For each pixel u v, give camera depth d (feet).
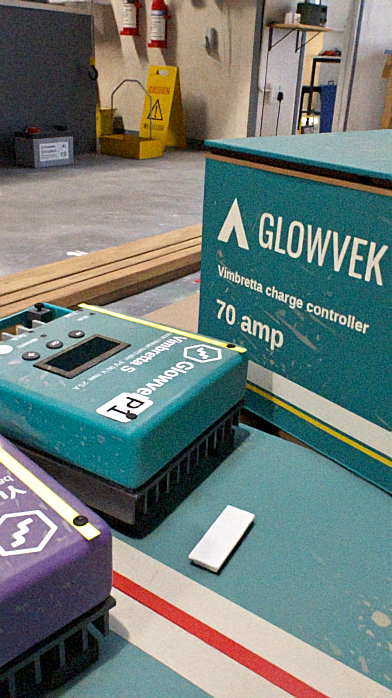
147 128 16.415
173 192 11.263
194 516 1.218
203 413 1.239
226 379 1.294
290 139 1.549
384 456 1.291
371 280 1.210
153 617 0.994
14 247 7.654
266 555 1.131
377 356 1.241
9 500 0.863
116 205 10.070
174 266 6.680
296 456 1.421
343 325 1.289
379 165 1.207
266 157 1.341
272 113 16.073
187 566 1.098
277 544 1.158
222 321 1.581
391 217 1.146
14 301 5.334
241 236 1.453
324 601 1.041
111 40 17.419
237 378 1.343
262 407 1.548
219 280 1.555
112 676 0.899
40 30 13.221
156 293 6.390
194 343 1.368
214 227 1.520
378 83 20.357
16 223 8.721
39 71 13.480
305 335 1.375
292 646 0.957
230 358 1.314
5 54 12.754
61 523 0.825
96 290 5.811
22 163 13.066
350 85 18.863
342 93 18.933
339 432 1.368
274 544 1.158
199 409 1.219
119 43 17.282
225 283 1.539
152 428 1.079
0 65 12.736
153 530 1.177
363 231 1.197
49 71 13.675
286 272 1.371
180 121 16.532
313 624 0.998
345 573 1.101
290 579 1.082
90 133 15.060
